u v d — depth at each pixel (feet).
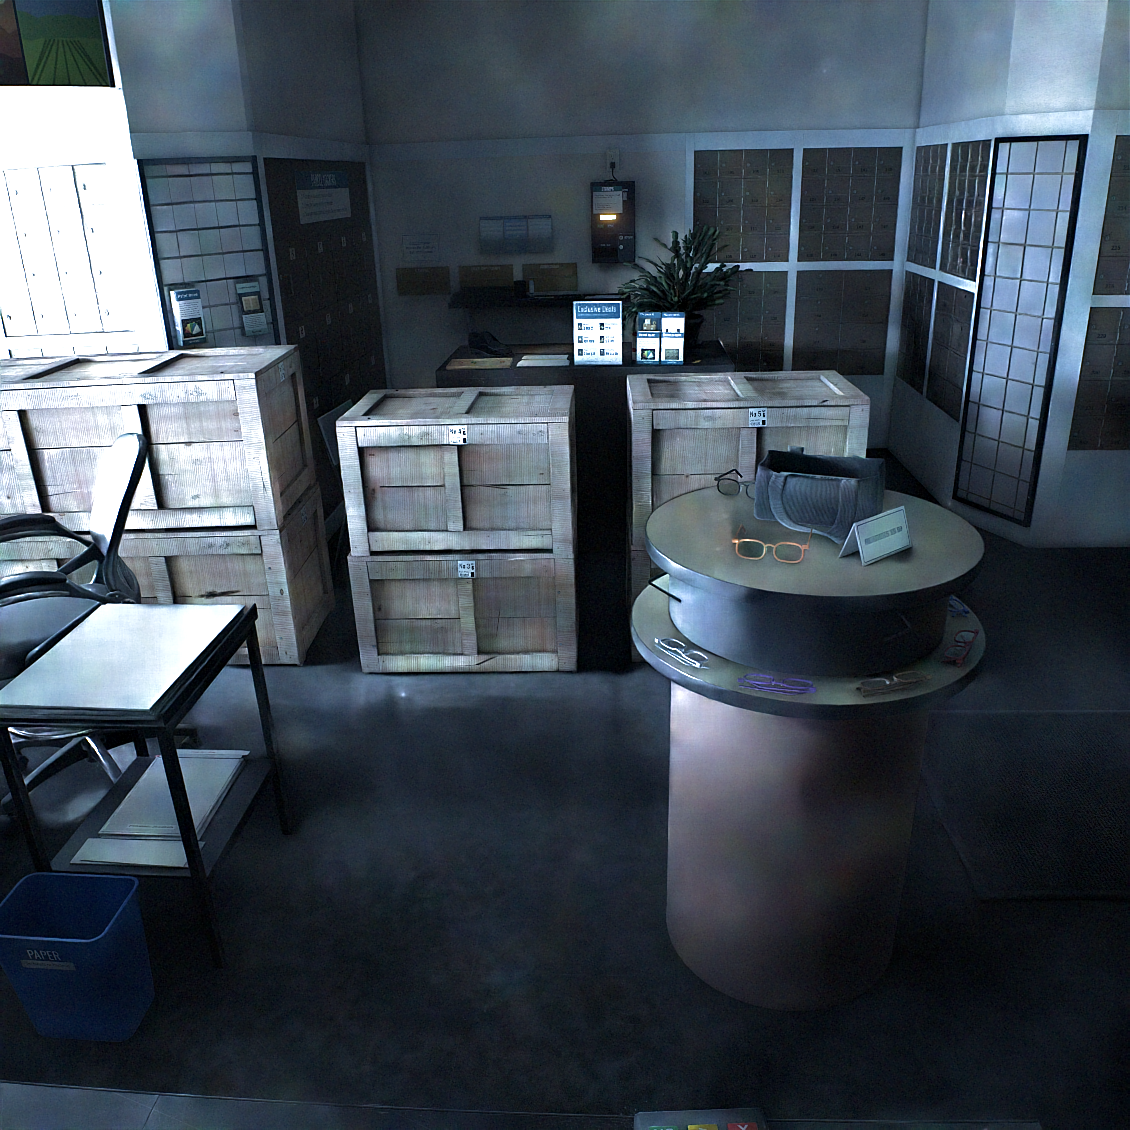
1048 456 14.050
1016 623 12.218
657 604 6.679
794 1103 5.968
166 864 7.031
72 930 6.839
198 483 10.849
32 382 10.349
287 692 11.163
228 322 12.927
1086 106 12.334
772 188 18.226
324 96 15.759
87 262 12.153
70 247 12.088
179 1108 2.006
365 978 7.070
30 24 10.415
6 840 8.675
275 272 13.421
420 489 10.564
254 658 7.967
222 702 10.984
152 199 11.820
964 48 15.095
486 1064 6.333
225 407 10.506
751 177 18.170
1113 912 7.385
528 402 11.062
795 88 17.544
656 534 6.170
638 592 11.235
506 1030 6.593
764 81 17.533
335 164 16.310
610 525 14.771
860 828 6.075
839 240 18.518
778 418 10.352
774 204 18.335
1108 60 11.994
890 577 5.408
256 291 13.025
